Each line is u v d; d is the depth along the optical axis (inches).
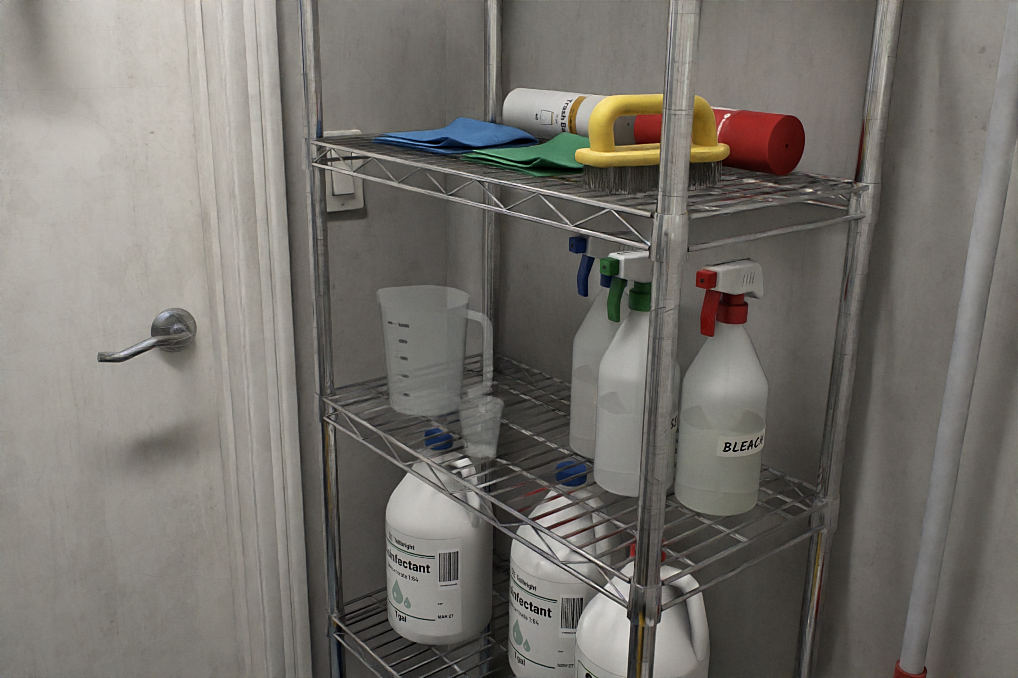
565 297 55.05
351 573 64.86
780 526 39.89
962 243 36.99
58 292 51.84
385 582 66.92
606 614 42.30
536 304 57.14
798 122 39.29
